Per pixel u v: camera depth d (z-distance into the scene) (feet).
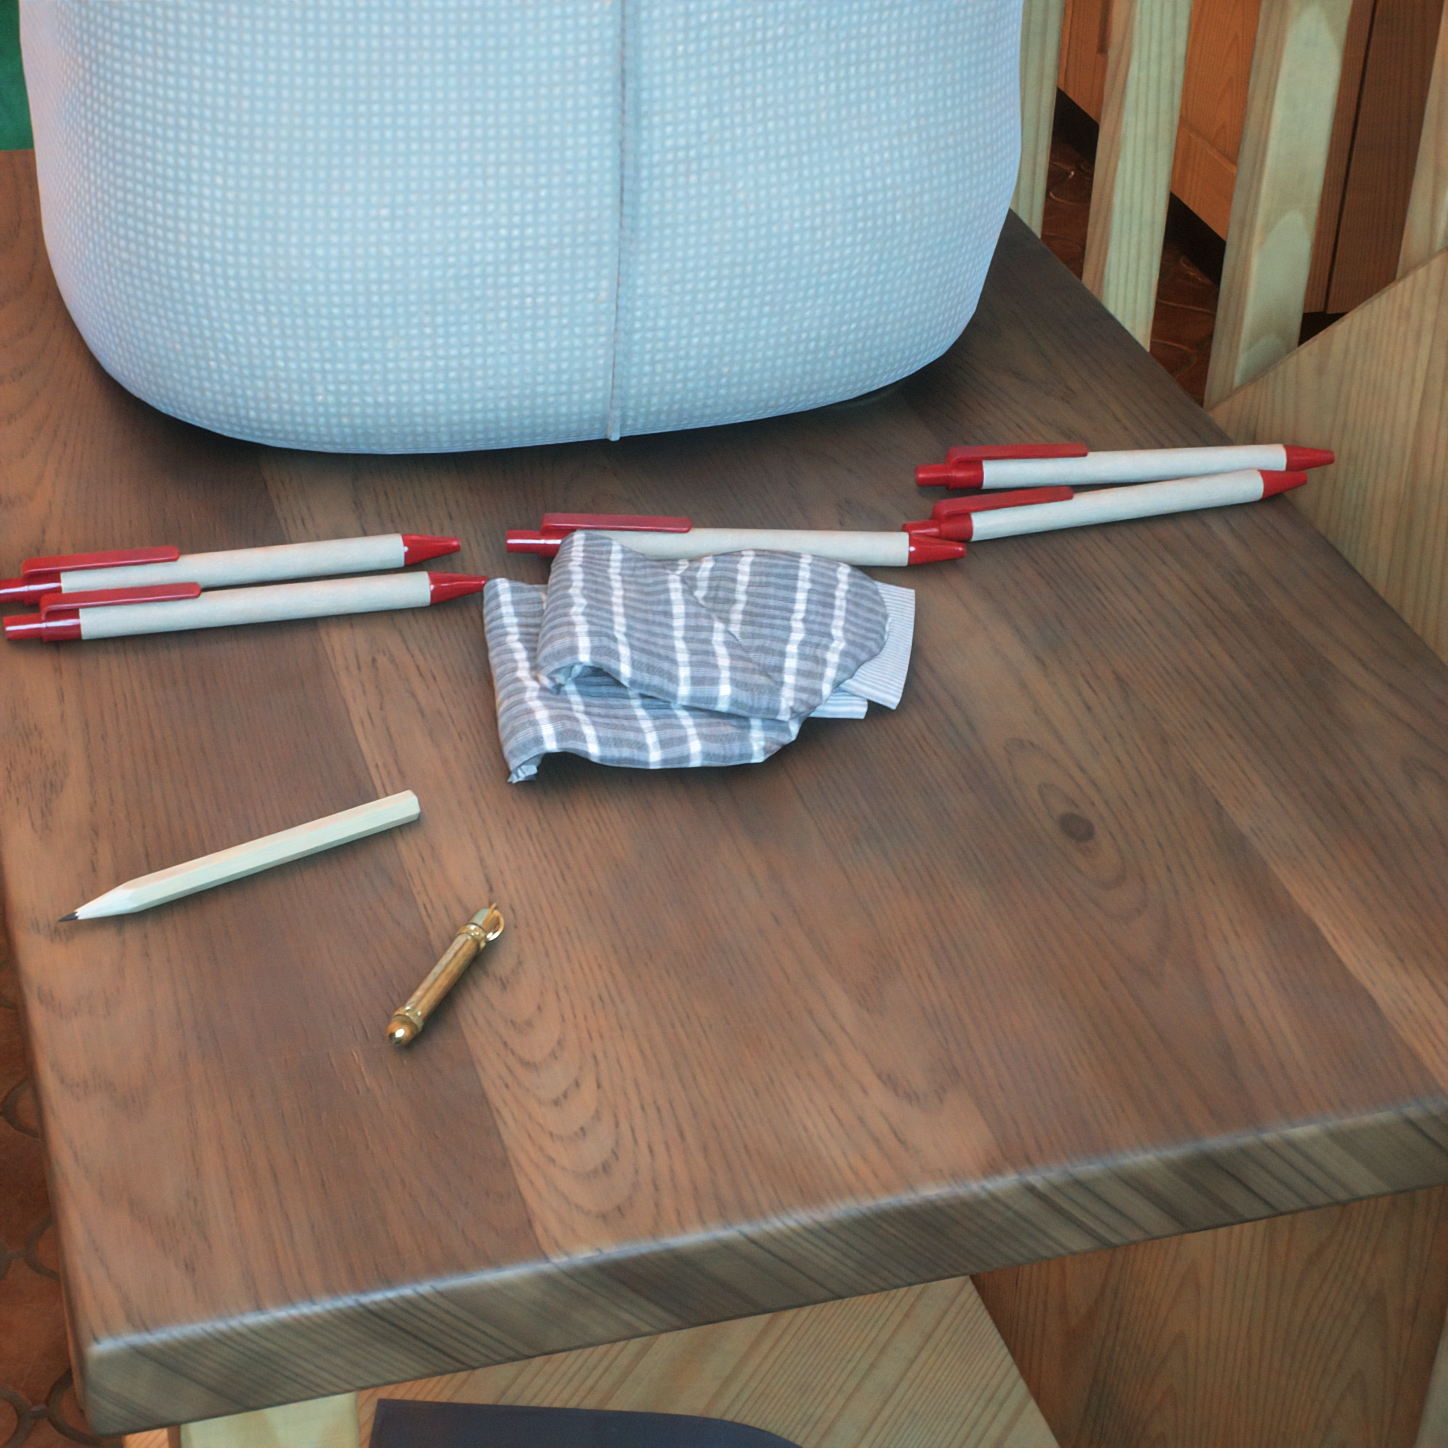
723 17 2.836
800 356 3.073
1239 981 2.371
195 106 2.808
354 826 2.476
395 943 2.370
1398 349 3.043
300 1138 2.166
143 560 2.792
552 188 2.863
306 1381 2.057
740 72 2.871
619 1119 2.198
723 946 2.384
